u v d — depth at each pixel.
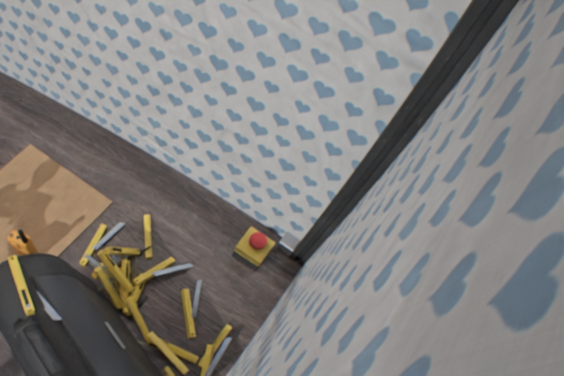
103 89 1.018
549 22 0.192
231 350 0.956
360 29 0.499
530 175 0.141
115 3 0.744
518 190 0.146
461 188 0.224
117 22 0.787
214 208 1.078
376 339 0.218
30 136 1.159
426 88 0.467
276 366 0.453
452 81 0.433
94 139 1.153
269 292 1.003
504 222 0.146
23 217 1.066
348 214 0.771
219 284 1.010
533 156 0.146
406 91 0.528
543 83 0.167
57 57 1.016
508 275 0.123
